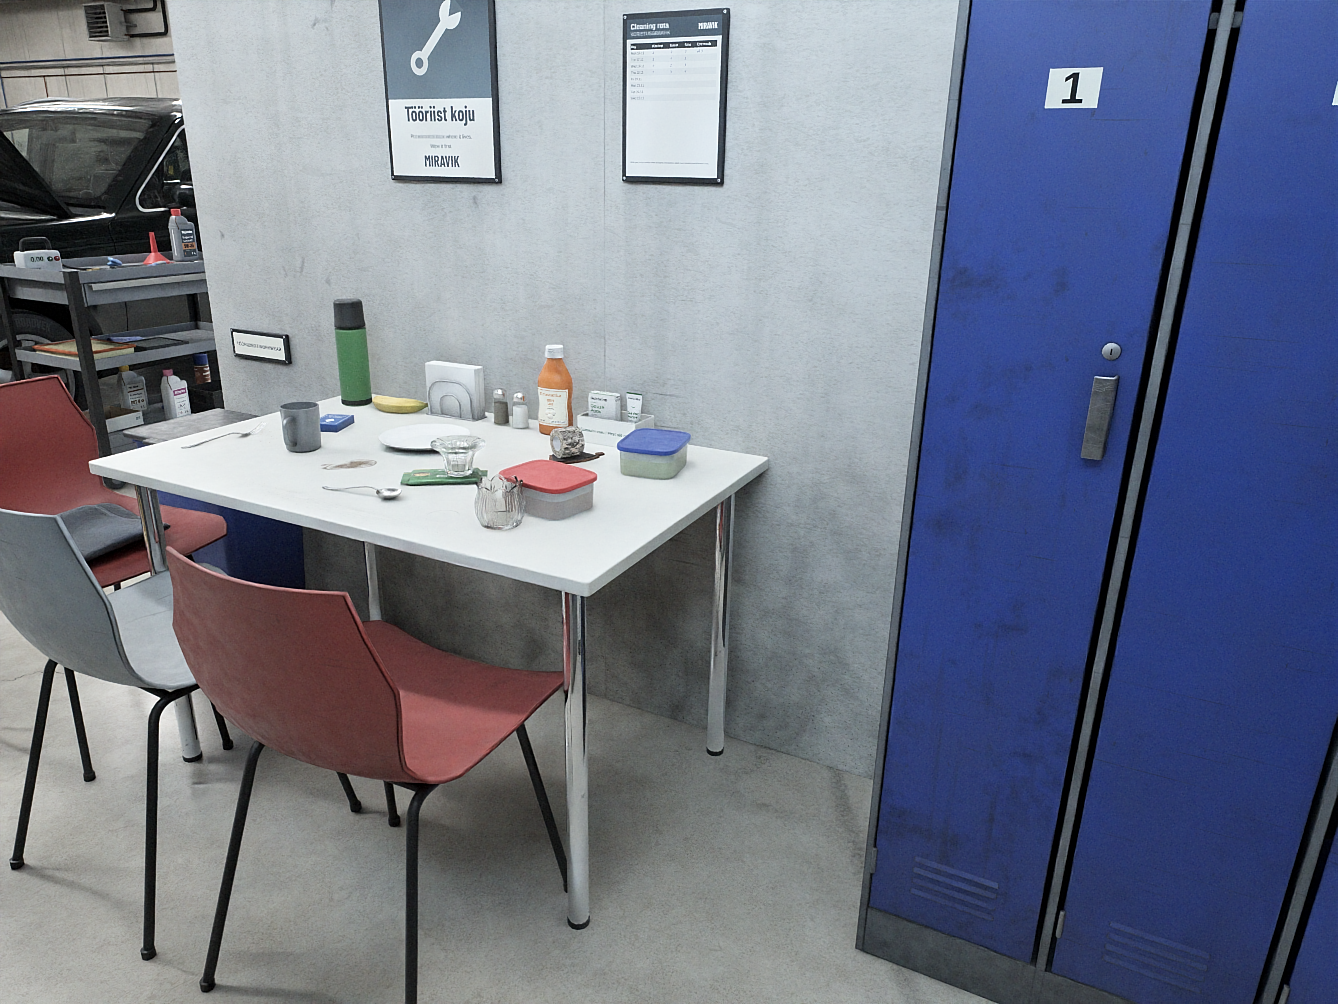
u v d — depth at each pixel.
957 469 1.349
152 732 1.612
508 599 2.511
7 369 4.197
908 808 1.549
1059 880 1.460
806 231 1.856
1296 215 1.084
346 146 2.323
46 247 4.238
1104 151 1.153
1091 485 1.271
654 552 2.248
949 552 1.390
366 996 1.568
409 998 1.392
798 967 1.641
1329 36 1.025
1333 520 1.154
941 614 1.424
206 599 1.280
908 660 1.472
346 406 2.383
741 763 2.200
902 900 1.607
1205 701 1.284
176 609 1.366
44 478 2.329
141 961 1.628
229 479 1.823
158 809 2.008
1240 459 1.181
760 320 1.954
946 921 1.578
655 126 1.924
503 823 1.985
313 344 2.573
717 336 2.009
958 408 1.324
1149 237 1.157
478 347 2.314
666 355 2.079
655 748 2.250
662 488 1.820
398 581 2.689
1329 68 1.033
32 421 2.299
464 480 1.817
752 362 1.989
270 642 1.253
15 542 1.469
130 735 2.263
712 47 1.824
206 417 2.670
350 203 2.370
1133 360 1.204
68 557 1.442
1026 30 1.154
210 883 1.806
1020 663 1.389
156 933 1.687
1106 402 1.211
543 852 1.903
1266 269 1.112
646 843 1.934
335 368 2.560
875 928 1.648
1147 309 1.180
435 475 1.830
